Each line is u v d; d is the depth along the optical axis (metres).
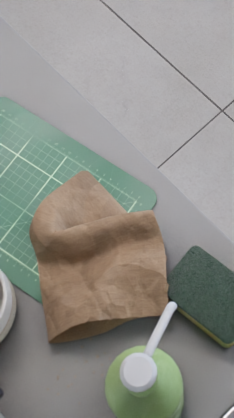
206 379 0.921
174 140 2.021
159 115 2.049
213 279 0.932
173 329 0.944
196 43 2.125
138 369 0.731
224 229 1.927
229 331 0.909
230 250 0.977
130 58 2.116
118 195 1.007
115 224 0.947
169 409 0.791
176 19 2.155
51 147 1.036
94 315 0.909
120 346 0.939
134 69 2.103
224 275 0.933
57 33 2.156
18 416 0.916
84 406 0.917
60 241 0.948
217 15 2.154
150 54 2.118
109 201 0.994
